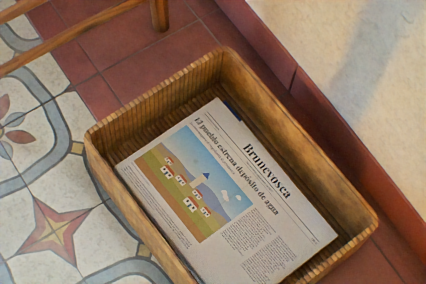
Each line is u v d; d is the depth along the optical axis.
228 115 1.140
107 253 1.079
